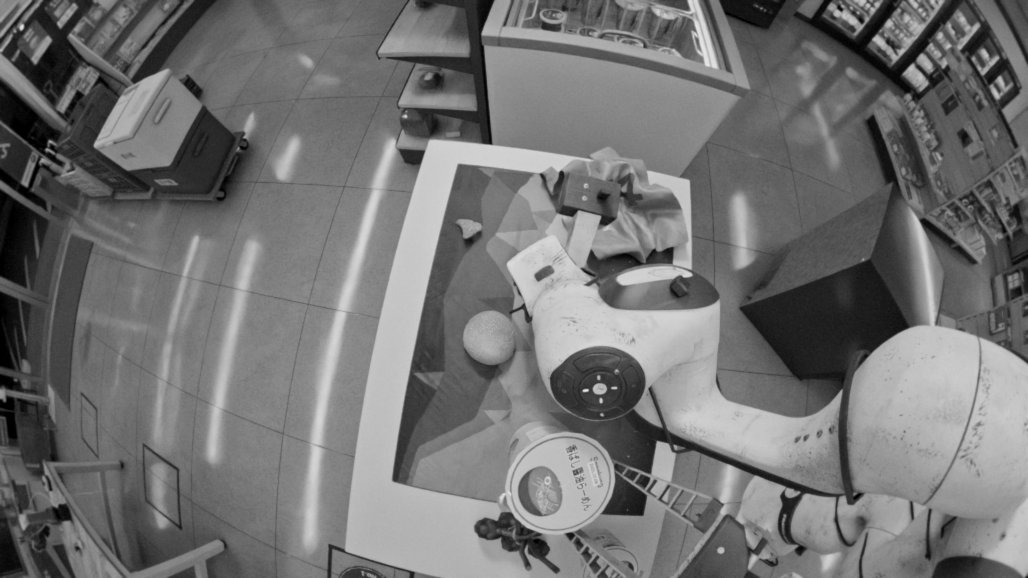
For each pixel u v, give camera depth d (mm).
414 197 693
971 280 1457
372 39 1801
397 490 562
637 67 694
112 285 1426
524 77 793
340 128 1624
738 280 1433
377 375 611
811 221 1514
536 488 267
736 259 1457
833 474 151
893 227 716
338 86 1702
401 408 597
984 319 542
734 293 1419
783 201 1537
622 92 783
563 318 283
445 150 720
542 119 945
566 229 675
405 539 539
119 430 1209
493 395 603
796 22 2031
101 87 775
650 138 931
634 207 672
